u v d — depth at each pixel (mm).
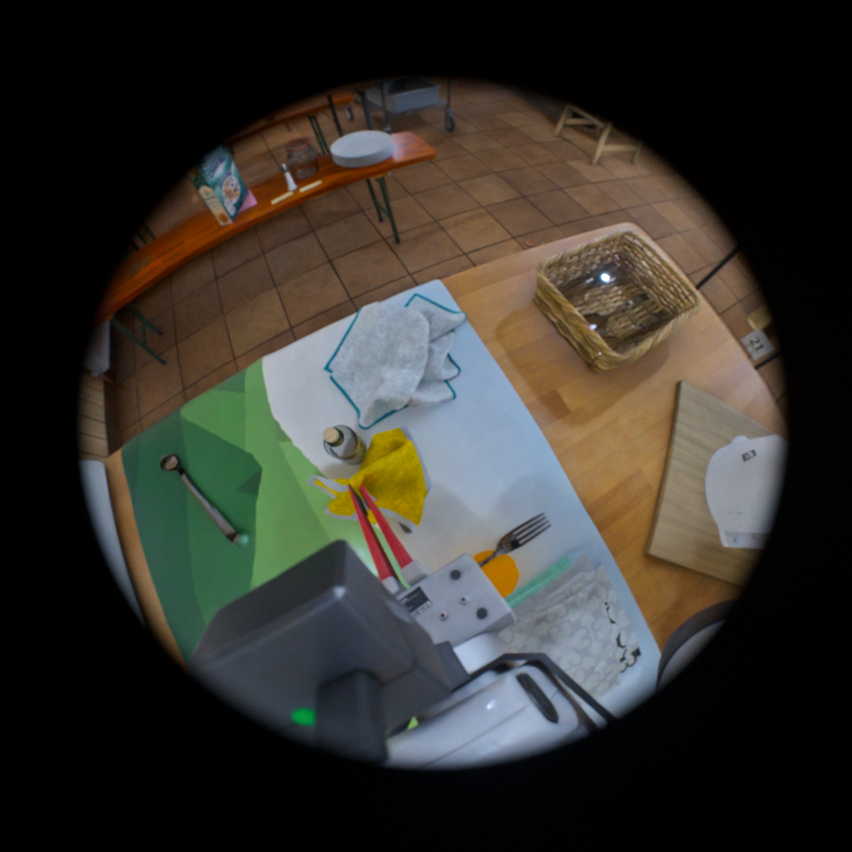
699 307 387
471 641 134
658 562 355
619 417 414
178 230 938
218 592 345
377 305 403
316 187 964
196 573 351
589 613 326
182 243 911
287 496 384
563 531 371
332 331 447
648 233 1520
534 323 457
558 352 442
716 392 426
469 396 422
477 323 456
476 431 408
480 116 1925
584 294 469
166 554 357
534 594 337
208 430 409
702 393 412
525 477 391
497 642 140
